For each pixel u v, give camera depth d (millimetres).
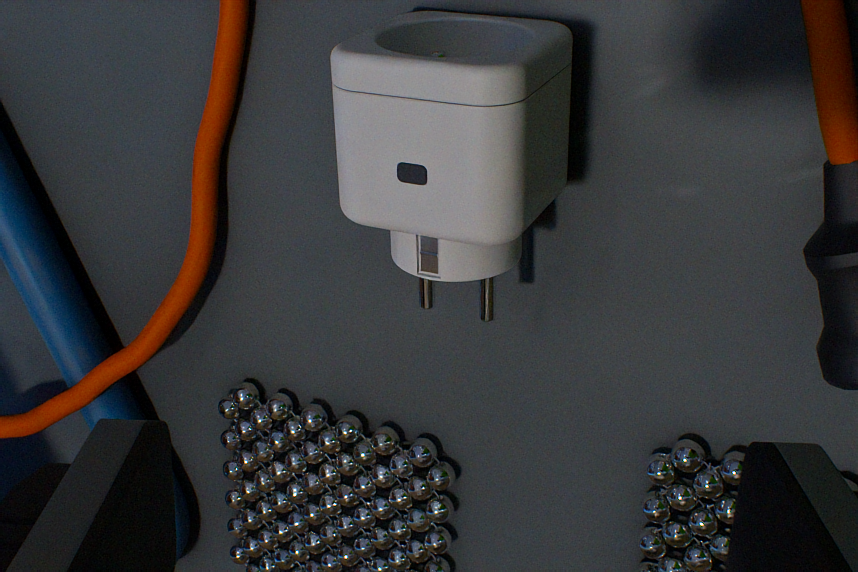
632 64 275
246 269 367
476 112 243
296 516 399
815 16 238
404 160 257
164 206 371
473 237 258
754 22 257
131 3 339
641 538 331
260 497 406
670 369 309
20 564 89
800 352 289
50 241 393
